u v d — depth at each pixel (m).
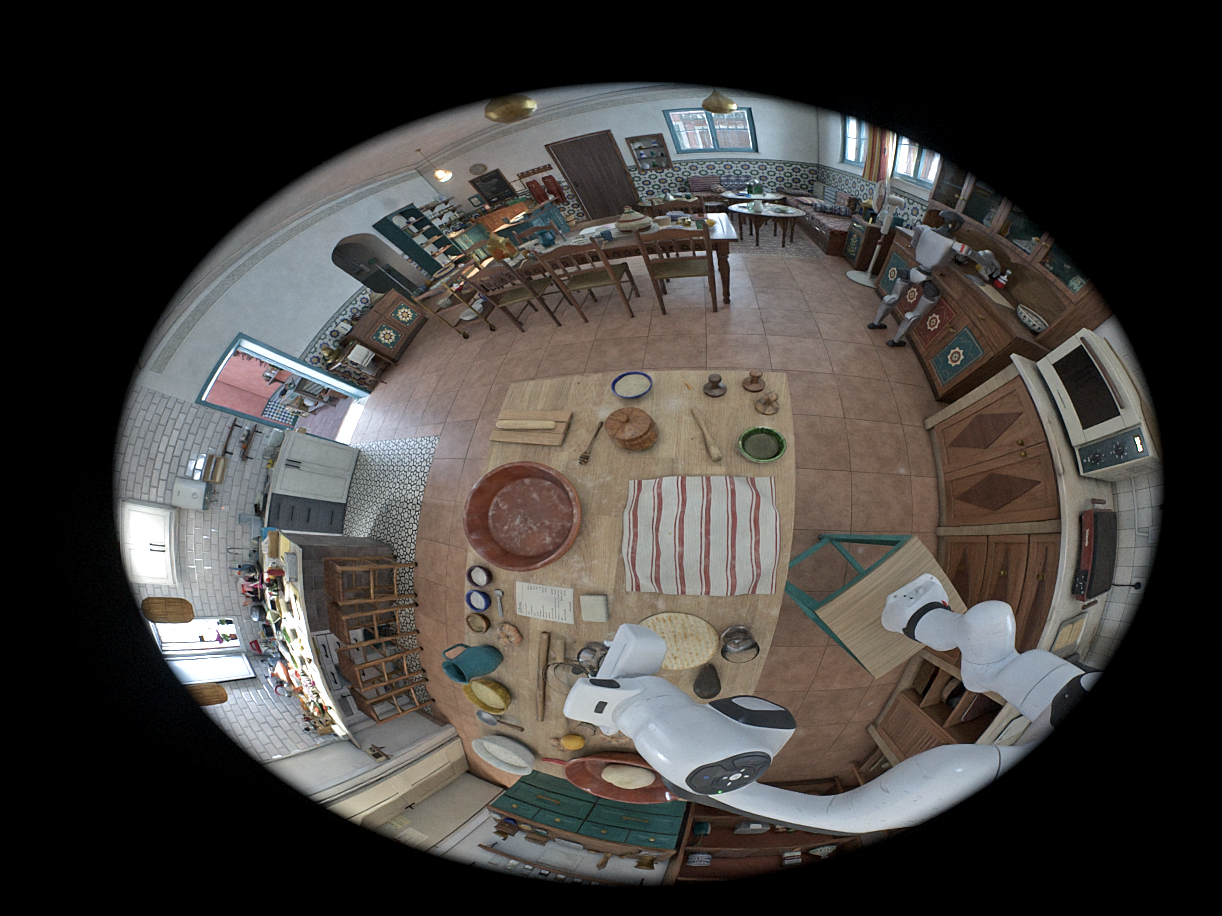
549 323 2.122
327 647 1.091
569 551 0.698
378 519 2.073
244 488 1.290
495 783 1.126
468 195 1.853
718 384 0.671
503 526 0.744
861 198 0.951
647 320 1.876
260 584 1.183
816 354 1.517
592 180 1.921
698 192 2.029
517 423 0.762
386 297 2.082
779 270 1.768
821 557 1.268
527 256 1.416
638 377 0.735
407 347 2.792
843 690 0.997
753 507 0.603
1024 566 0.460
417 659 1.654
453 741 1.272
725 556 0.568
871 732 0.755
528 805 0.499
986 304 0.495
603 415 0.768
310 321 1.499
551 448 0.781
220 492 1.003
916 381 1.308
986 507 0.753
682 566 0.592
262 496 1.396
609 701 0.212
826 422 1.416
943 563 1.008
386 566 1.557
